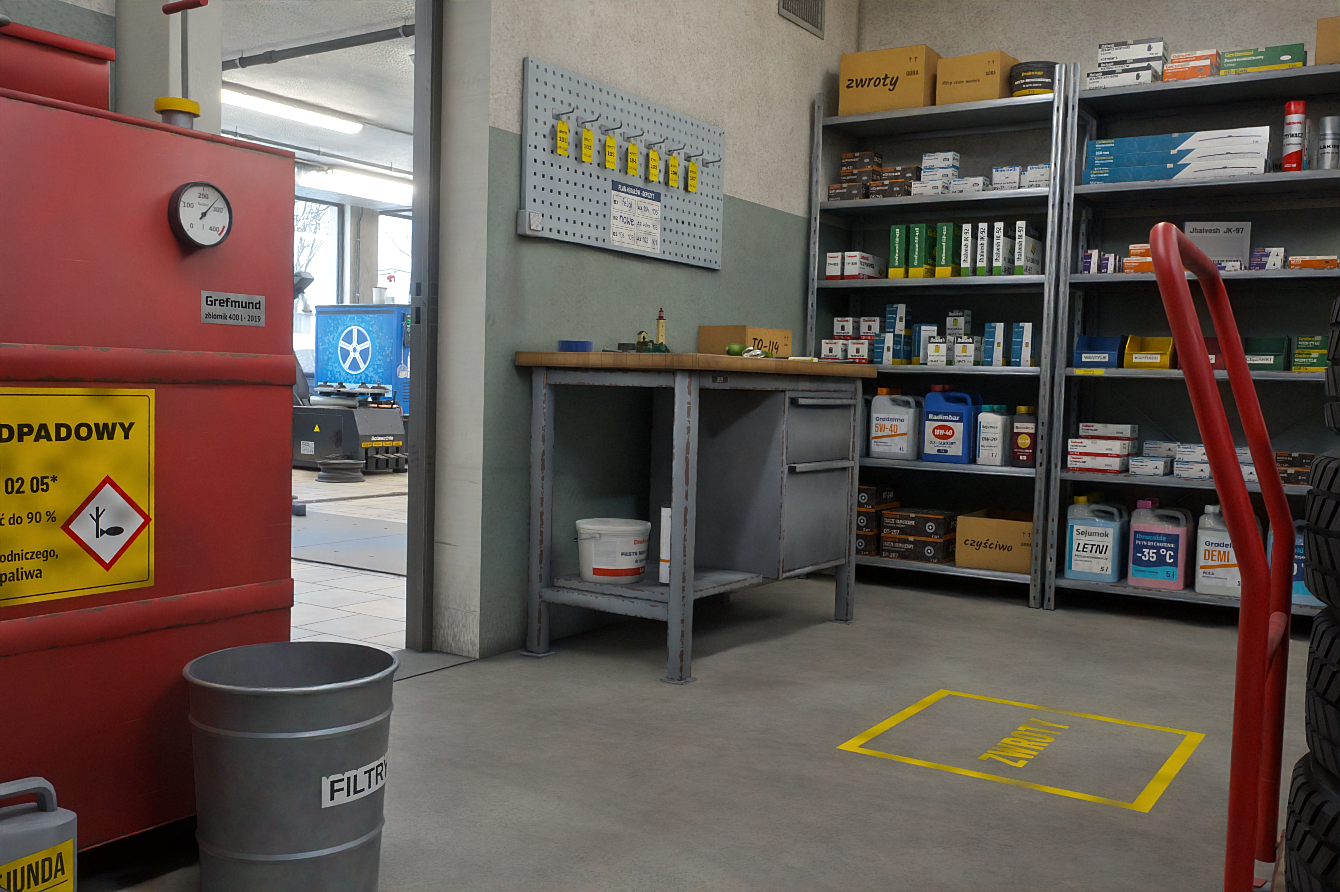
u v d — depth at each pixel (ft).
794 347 16.138
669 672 10.544
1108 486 15.559
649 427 13.325
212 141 6.127
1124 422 15.422
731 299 14.667
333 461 29.523
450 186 11.147
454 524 11.269
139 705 5.961
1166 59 14.449
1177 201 14.883
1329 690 4.286
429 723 9.067
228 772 5.560
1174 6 14.919
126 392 5.804
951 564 15.440
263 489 6.512
